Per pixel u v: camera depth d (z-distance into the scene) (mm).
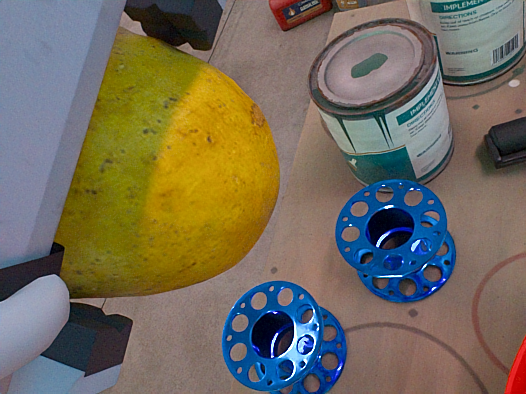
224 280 1405
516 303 356
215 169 95
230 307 1348
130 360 1407
